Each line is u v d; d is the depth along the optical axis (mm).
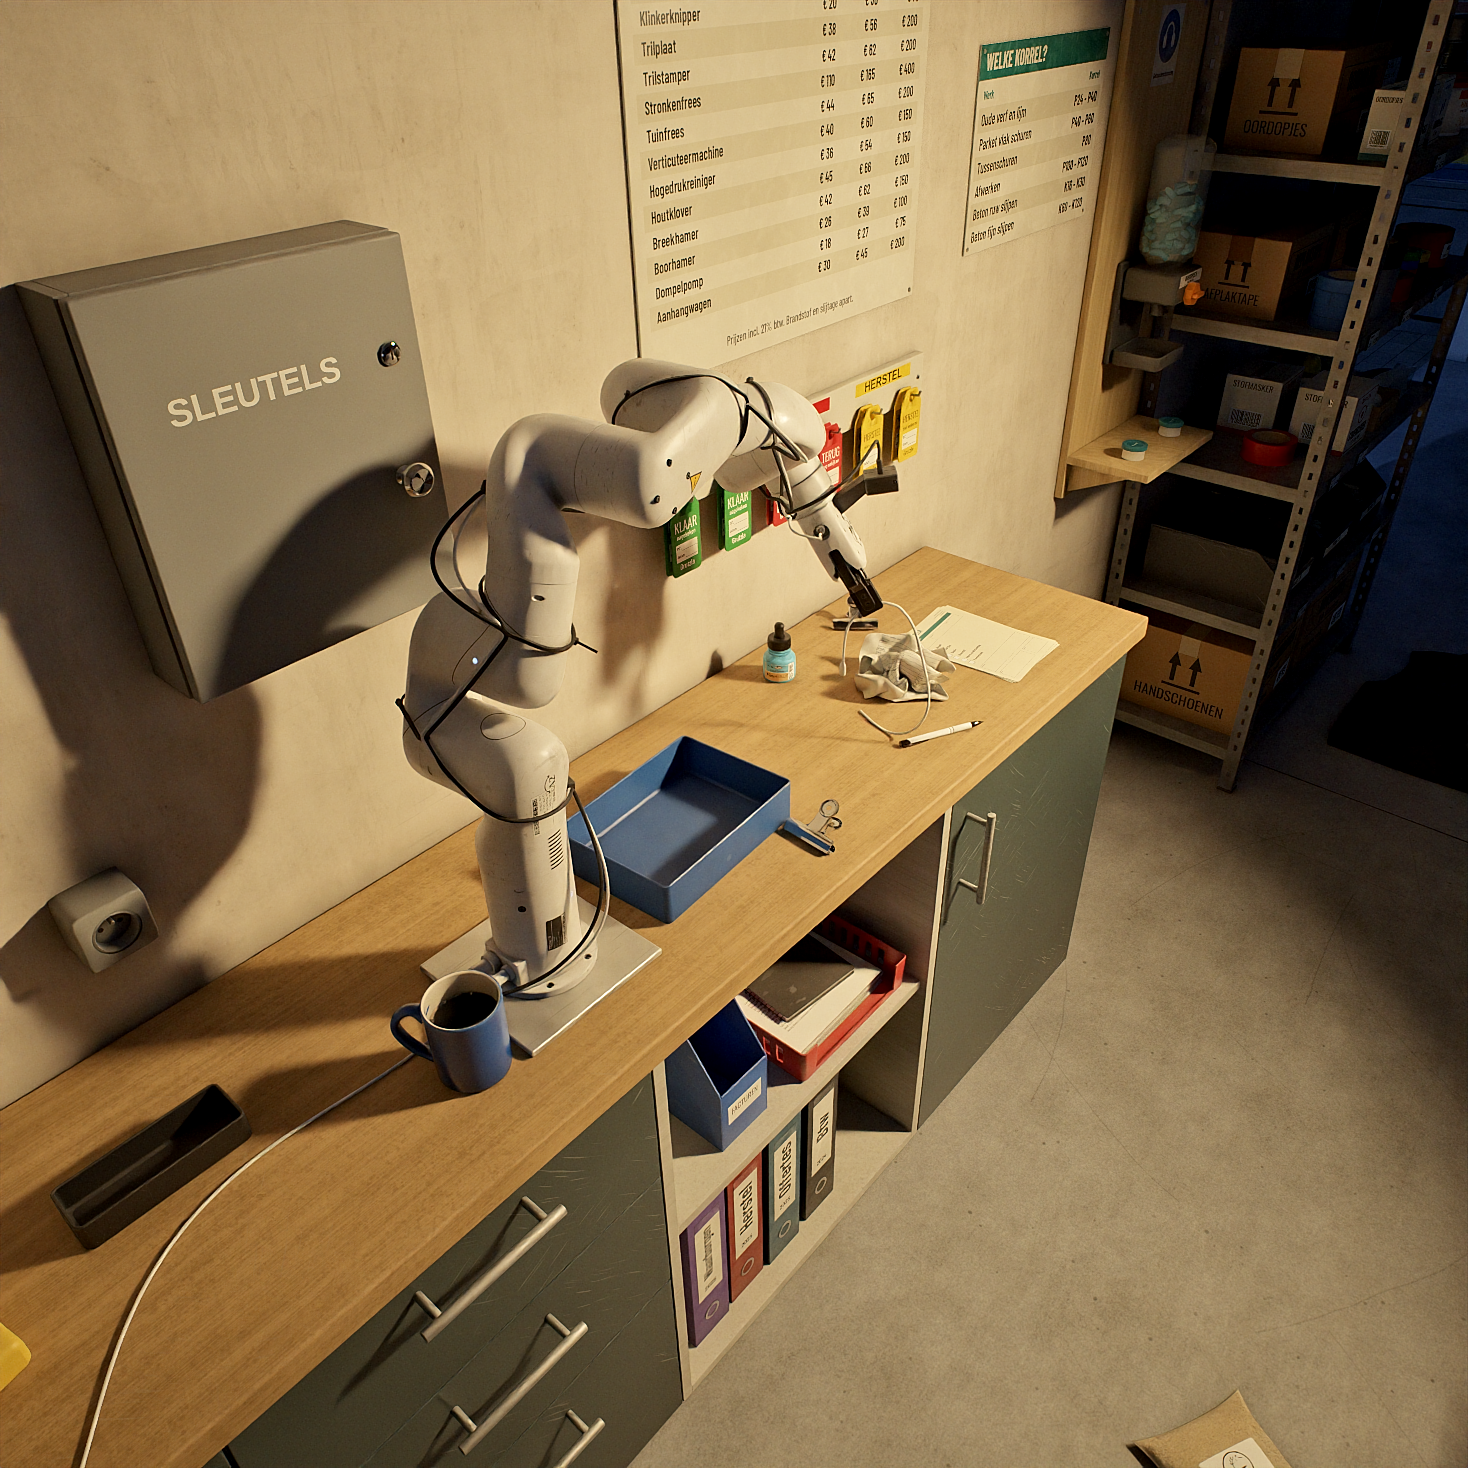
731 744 1632
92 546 1018
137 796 1138
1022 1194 2039
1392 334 6231
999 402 2179
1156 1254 1941
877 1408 1748
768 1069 1670
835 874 1402
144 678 1099
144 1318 964
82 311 864
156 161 946
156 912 1201
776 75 1430
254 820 1252
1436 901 2625
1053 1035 2330
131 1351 942
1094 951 2519
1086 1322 1849
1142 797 2962
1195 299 2301
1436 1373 1773
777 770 1579
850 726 1663
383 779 1369
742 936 1318
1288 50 2242
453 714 1126
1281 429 2816
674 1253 1459
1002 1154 2106
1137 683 3070
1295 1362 1791
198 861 1217
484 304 1235
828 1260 1945
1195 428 2570
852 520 1940
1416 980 2431
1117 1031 2335
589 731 1622
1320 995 2403
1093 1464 1678
